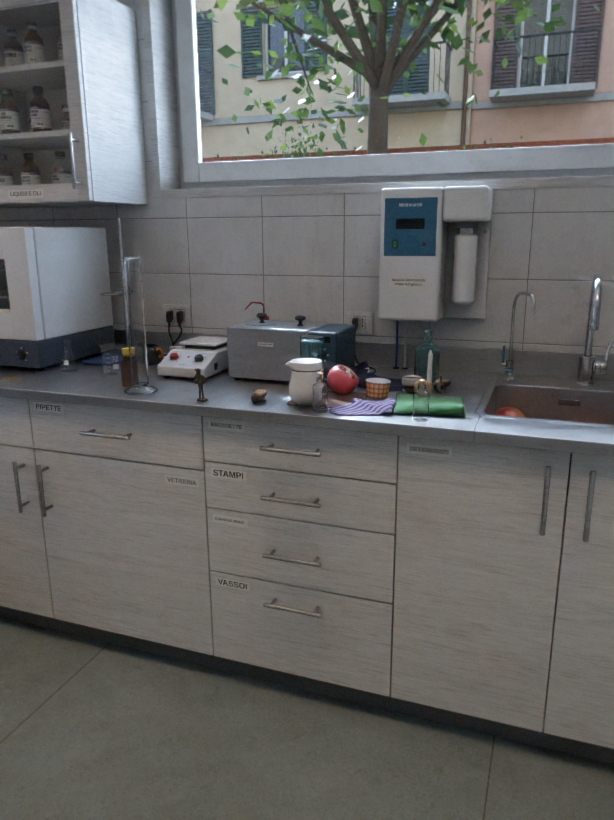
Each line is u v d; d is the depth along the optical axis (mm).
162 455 1917
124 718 1921
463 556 1671
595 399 1934
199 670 2129
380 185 2163
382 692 1855
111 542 2066
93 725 1894
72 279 2329
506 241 2076
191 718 1919
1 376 2175
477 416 1669
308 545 1821
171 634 2073
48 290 2224
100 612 2156
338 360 1973
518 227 2054
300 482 1781
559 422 1607
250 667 2085
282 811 1609
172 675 2106
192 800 1642
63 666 2153
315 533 1804
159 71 2369
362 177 2318
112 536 2059
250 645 1976
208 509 1907
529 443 1512
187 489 1916
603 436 1500
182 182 2558
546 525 1579
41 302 2202
